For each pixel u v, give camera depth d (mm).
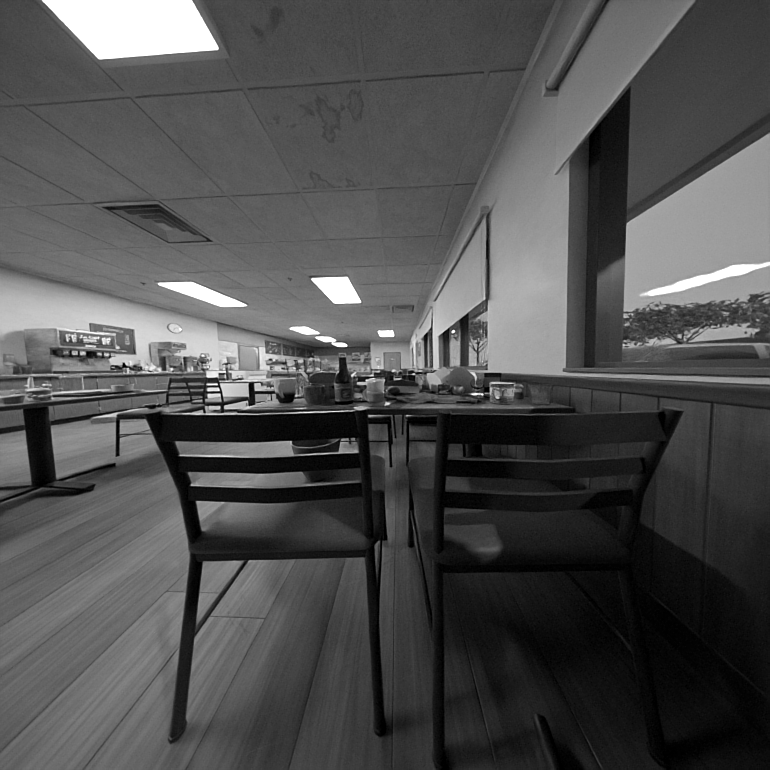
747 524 392
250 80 1003
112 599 620
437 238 2261
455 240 2242
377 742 377
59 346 2796
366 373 12512
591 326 773
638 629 373
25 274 2856
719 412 423
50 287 3060
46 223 1945
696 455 457
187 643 399
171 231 2084
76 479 1318
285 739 382
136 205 1798
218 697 432
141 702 427
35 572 707
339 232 2131
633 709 409
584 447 732
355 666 474
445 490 372
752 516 386
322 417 352
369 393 780
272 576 683
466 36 878
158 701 428
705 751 364
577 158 772
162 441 359
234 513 476
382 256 2600
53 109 1103
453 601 603
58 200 1686
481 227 1422
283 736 385
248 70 969
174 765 358
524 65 969
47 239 2178
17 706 424
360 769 352
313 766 355
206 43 866
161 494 1145
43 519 963
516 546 384
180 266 2780
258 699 428
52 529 900
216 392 2219
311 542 409
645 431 321
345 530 426
